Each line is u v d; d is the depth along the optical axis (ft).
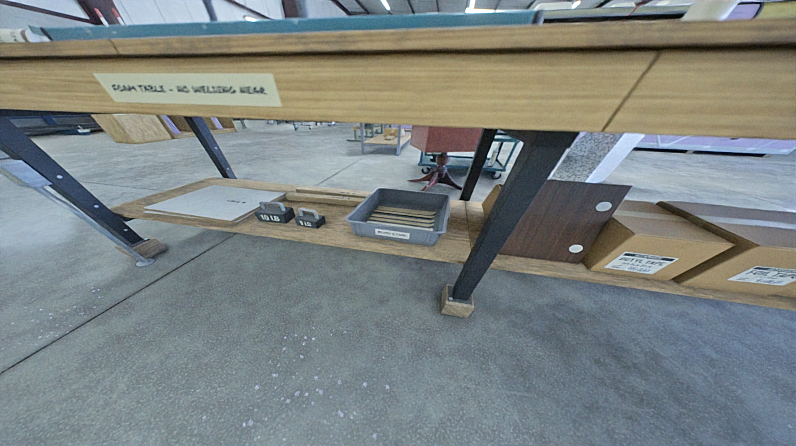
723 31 0.573
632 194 6.415
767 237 1.691
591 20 20.273
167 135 12.912
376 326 2.461
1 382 1.909
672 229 1.857
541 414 1.788
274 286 2.958
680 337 2.418
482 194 6.164
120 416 1.722
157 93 1.068
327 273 3.203
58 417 1.709
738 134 0.742
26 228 4.111
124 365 2.050
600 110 0.770
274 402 1.823
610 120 0.788
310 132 17.564
